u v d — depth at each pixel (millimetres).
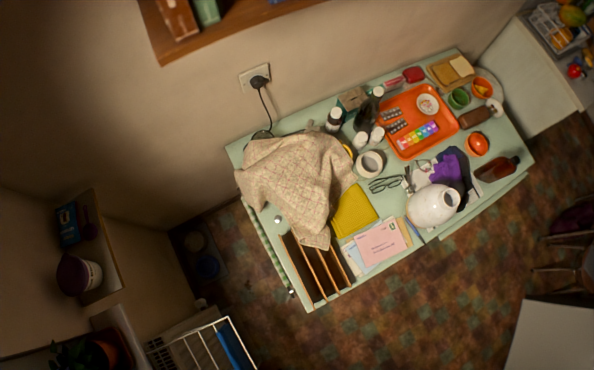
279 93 883
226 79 692
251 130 1021
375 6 679
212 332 1195
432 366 1482
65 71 402
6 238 476
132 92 554
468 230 1696
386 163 1015
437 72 1095
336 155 903
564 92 1030
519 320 1395
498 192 1024
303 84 902
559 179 1799
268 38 627
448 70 1100
